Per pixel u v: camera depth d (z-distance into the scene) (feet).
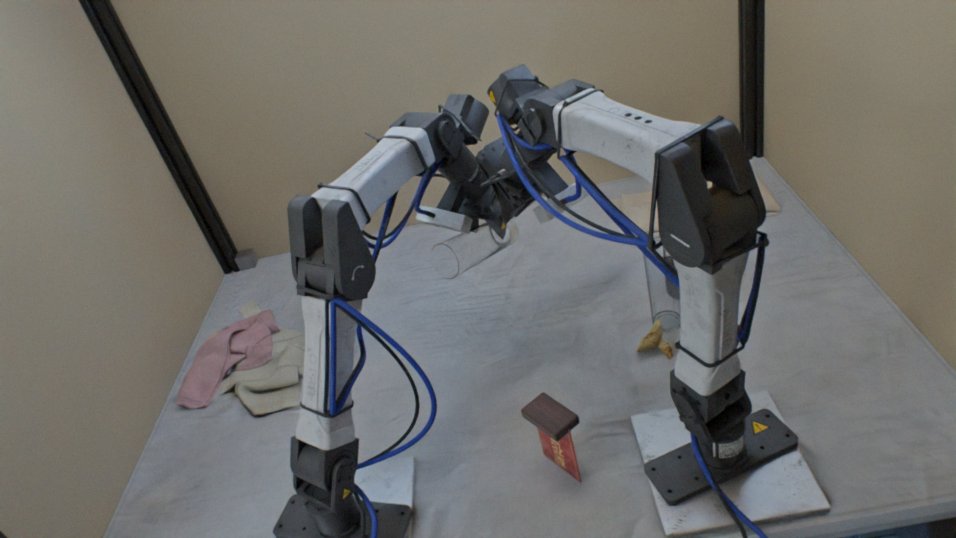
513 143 2.909
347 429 2.921
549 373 3.686
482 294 4.411
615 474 3.067
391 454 2.951
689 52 4.662
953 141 2.758
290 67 4.624
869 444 2.889
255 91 4.710
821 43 3.719
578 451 3.218
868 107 3.370
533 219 5.022
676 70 4.732
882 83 3.196
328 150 4.982
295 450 2.928
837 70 3.605
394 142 2.985
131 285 4.158
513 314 4.170
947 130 2.782
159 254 4.539
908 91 2.999
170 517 3.463
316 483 2.886
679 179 2.103
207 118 4.807
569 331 3.925
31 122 3.570
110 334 3.862
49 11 3.901
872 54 3.228
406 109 4.825
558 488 3.076
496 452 3.327
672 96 4.839
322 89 4.720
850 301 3.601
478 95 4.786
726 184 2.233
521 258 4.644
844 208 3.867
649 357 3.611
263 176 5.081
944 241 2.966
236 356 4.387
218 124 4.836
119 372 3.871
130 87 4.527
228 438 3.849
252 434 3.831
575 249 4.583
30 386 3.195
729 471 2.855
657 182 2.190
